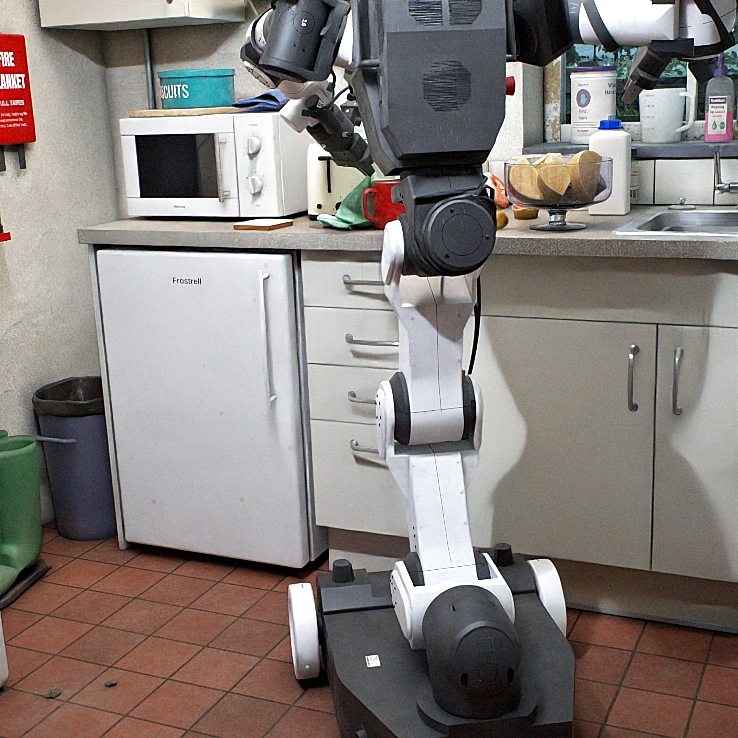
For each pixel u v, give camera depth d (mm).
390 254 1924
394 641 2155
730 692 2241
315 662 2274
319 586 2323
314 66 1908
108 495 3117
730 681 2281
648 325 2323
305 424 2764
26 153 3103
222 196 2774
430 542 2090
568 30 1943
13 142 2998
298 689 2317
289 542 2791
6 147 3029
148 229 2749
